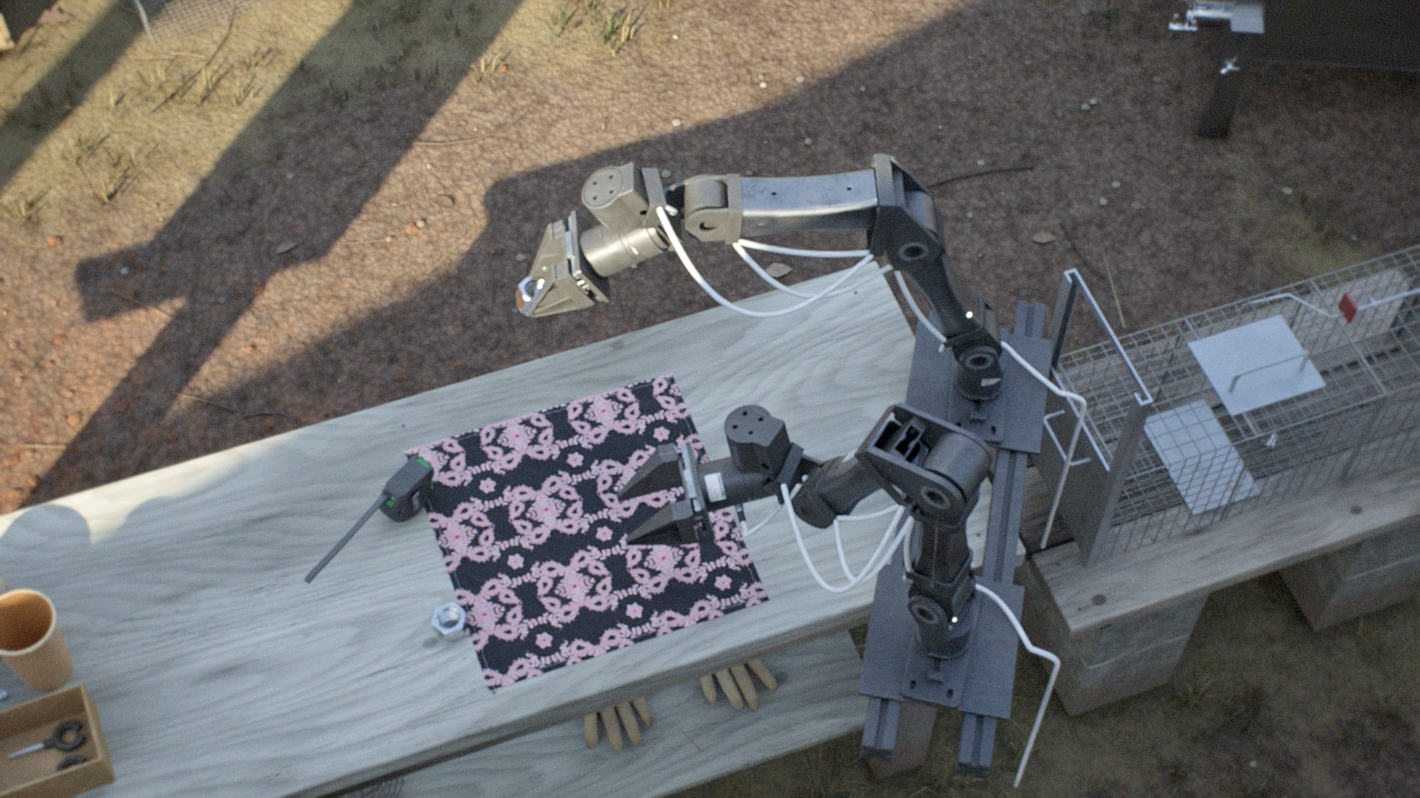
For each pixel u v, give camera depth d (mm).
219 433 3758
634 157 4139
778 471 2439
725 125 4190
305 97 4219
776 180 2413
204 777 2487
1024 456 2711
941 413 2740
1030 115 4215
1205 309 3944
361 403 3799
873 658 2536
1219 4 4029
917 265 2463
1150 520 3183
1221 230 4053
